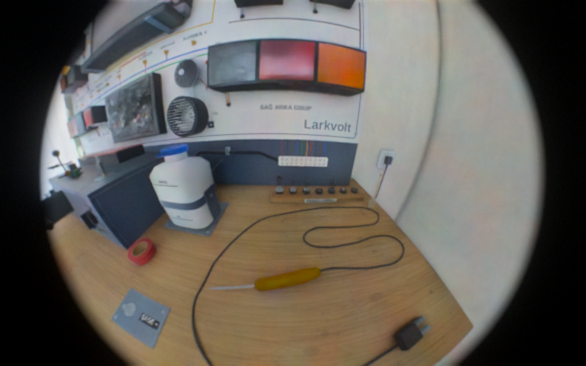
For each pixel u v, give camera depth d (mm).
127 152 237
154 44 192
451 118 320
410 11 201
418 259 168
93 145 286
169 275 131
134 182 176
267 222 285
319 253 213
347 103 335
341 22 224
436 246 370
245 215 301
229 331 88
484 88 148
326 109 342
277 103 331
